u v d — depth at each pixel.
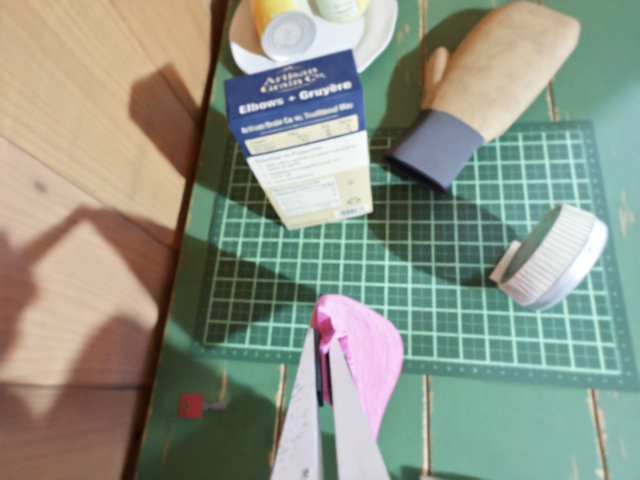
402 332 0.437
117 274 0.434
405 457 0.399
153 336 0.502
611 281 0.420
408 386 0.420
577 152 0.473
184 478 0.427
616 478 0.367
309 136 0.334
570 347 0.406
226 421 0.439
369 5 0.587
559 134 0.484
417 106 0.533
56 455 0.360
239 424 0.435
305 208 0.448
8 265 0.311
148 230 0.488
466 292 0.440
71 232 0.371
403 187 0.494
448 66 0.502
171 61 0.533
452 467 0.390
